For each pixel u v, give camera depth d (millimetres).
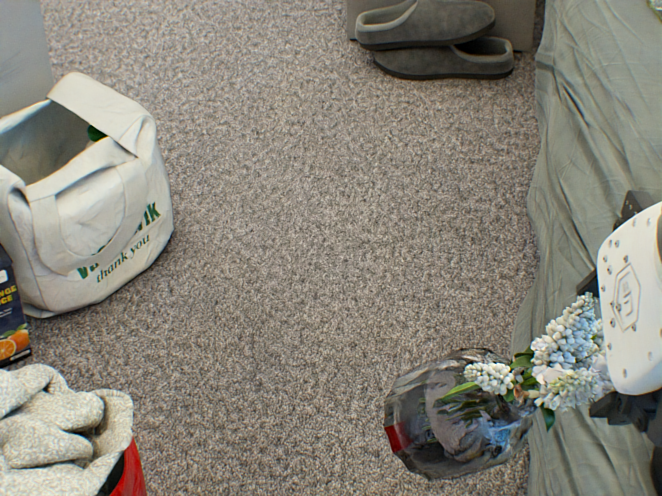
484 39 2829
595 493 1290
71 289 2312
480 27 2734
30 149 2481
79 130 2506
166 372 2272
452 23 2732
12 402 1678
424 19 2744
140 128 2304
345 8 3008
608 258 889
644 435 1335
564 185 1638
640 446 1327
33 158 2498
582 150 1656
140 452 2156
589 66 1774
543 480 1354
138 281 2423
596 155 1632
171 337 2327
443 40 2748
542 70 2031
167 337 2327
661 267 800
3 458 1633
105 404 1732
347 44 2914
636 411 886
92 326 2348
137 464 1750
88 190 2256
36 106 2364
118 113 2317
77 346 2316
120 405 1708
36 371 1756
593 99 1723
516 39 2861
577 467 1319
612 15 1836
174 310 2372
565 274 1528
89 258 2294
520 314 1710
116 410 1706
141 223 2364
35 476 1602
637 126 1666
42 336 2333
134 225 2347
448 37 2743
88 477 1604
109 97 2366
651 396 901
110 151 2286
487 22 2737
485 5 2747
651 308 825
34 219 2195
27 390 1729
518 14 2821
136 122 2300
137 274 2420
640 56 1768
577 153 1661
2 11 2376
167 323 2350
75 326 2348
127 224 2331
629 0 1857
